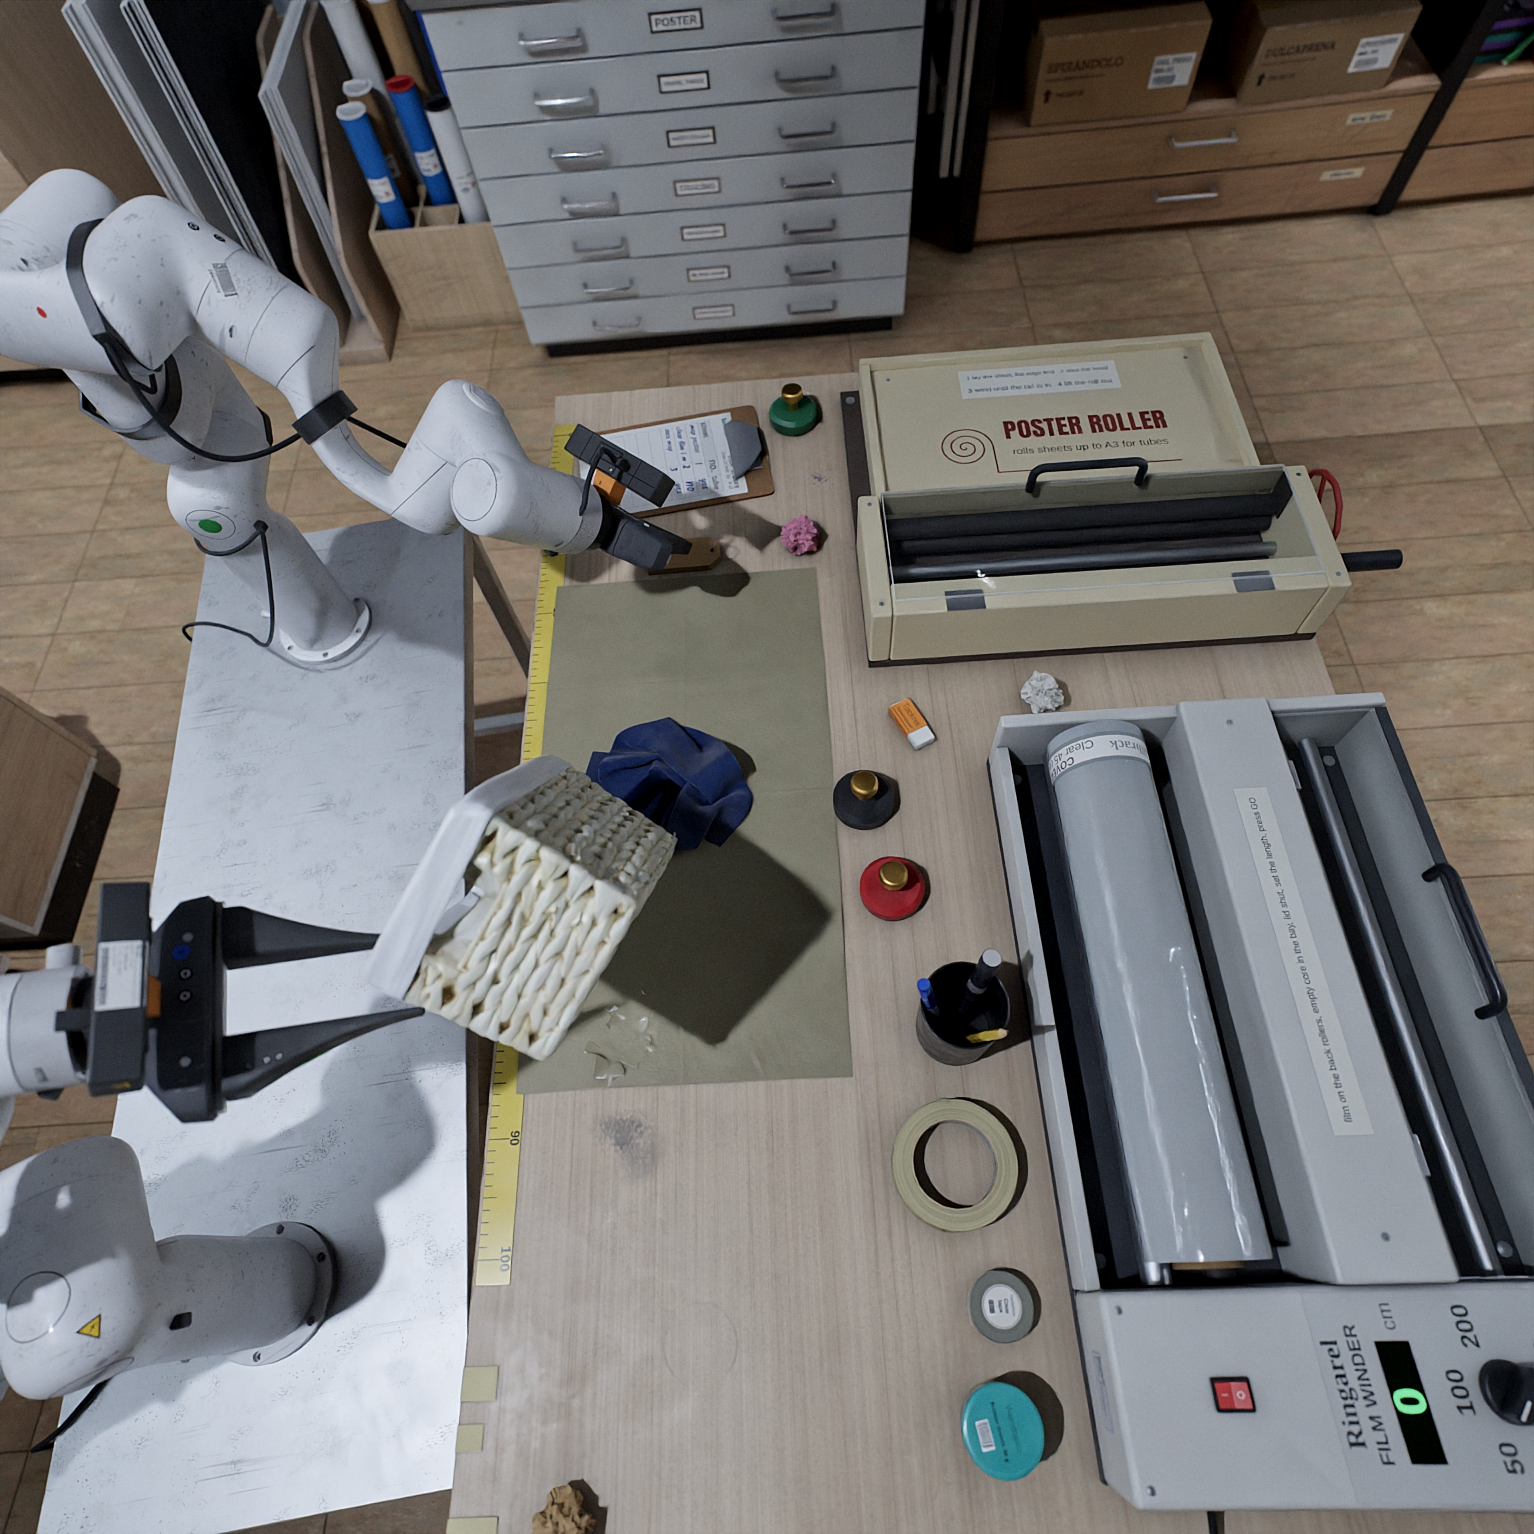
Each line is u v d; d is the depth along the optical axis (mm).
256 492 1083
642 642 1117
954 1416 754
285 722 1260
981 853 969
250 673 1301
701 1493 743
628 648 1114
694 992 923
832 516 1187
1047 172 2590
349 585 1361
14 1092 582
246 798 1211
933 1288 795
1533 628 2080
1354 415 2399
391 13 2297
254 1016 1079
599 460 945
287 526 1149
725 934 947
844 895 959
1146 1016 760
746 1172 847
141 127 2147
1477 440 2334
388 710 1258
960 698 1054
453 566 1364
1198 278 2672
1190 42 2333
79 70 2432
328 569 1378
